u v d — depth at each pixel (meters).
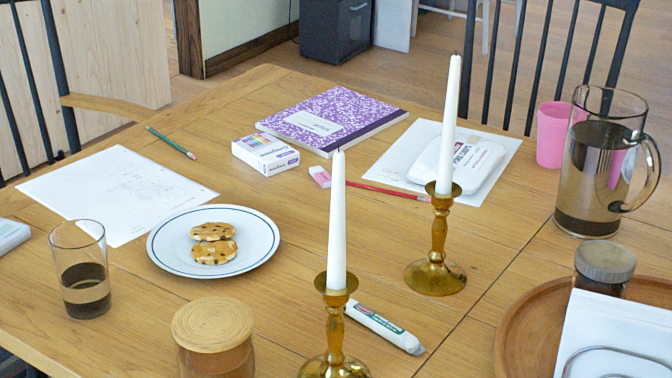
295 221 1.319
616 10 4.755
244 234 1.273
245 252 1.231
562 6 4.803
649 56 4.119
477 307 1.136
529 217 1.342
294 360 1.037
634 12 1.902
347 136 1.561
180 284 1.169
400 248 1.257
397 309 1.129
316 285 0.925
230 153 1.517
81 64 3.039
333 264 0.908
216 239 1.228
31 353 1.055
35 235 1.271
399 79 3.804
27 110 2.899
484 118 2.124
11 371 2.086
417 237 1.285
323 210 1.349
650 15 4.687
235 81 1.811
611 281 0.988
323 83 1.809
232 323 0.947
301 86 1.793
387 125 1.620
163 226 1.271
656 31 4.449
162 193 1.387
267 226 1.277
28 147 2.950
